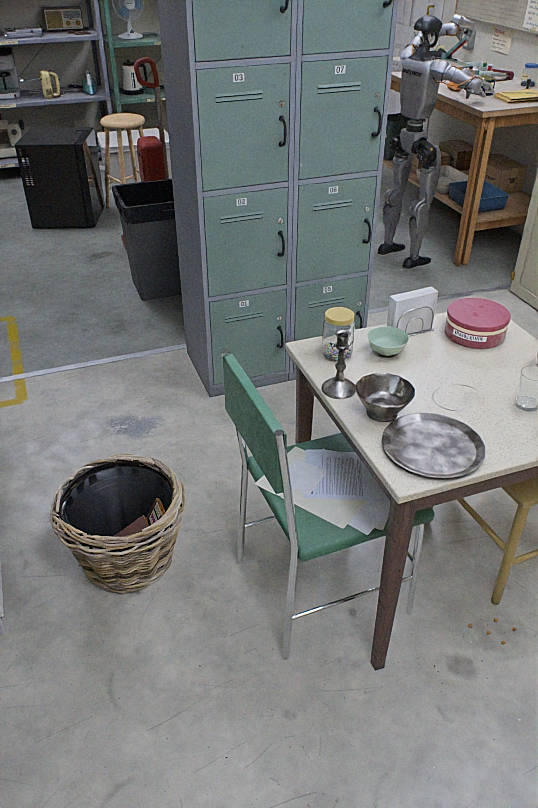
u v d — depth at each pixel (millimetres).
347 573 2291
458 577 2278
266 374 3119
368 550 2372
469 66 4272
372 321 3646
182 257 3021
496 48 4428
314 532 1832
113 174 5213
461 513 2513
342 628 2120
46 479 2661
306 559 1790
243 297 2848
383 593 1810
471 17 4539
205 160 2471
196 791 1734
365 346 2037
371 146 2663
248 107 2418
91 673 1998
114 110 5845
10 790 1737
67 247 4415
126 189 3749
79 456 2770
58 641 2083
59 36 5057
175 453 2785
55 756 1805
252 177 2568
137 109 5903
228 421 2954
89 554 2032
